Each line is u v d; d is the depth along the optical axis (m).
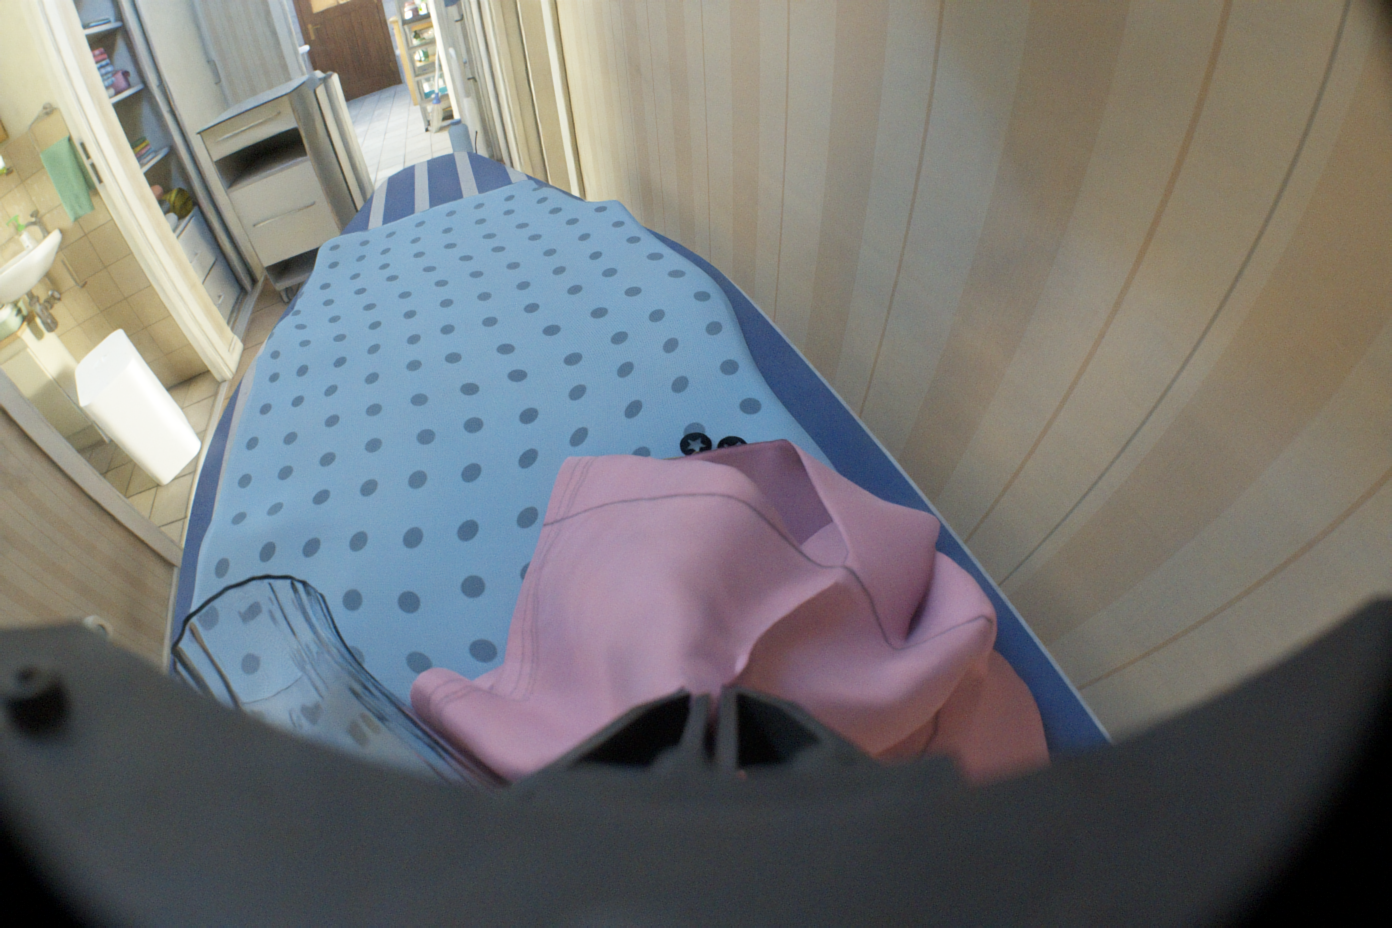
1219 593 0.107
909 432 0.278
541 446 0.249
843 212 0.273
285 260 2.043
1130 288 0.130
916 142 0.204
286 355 0.313
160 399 1.229
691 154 0.432
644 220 0.619
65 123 0.889
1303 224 0.068
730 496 0.155
